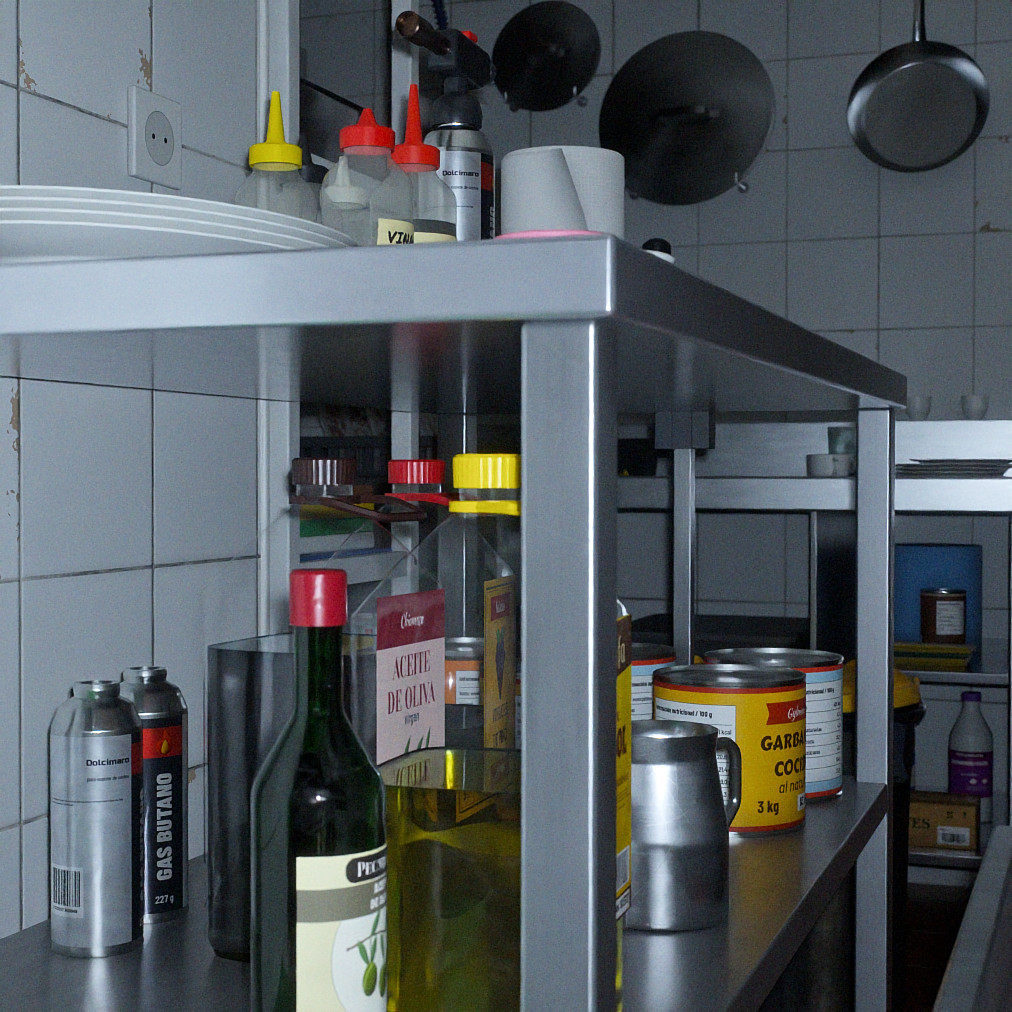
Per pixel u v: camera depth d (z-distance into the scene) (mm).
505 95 3879
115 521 1510
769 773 1616
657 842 1276
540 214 1667
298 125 1801
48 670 1416
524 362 815
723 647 3134
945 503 2937
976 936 841
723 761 1611
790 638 3092
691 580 2032
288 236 1026
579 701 808
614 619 834
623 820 1020
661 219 3826
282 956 887
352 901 890
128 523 1530
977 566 3304
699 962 1201
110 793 1212
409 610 1207
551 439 811
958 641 3192
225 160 1693
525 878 819
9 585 1365
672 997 1121
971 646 3088
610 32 3861
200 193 1647
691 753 1289
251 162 1352
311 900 883
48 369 1201
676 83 3774
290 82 1783
